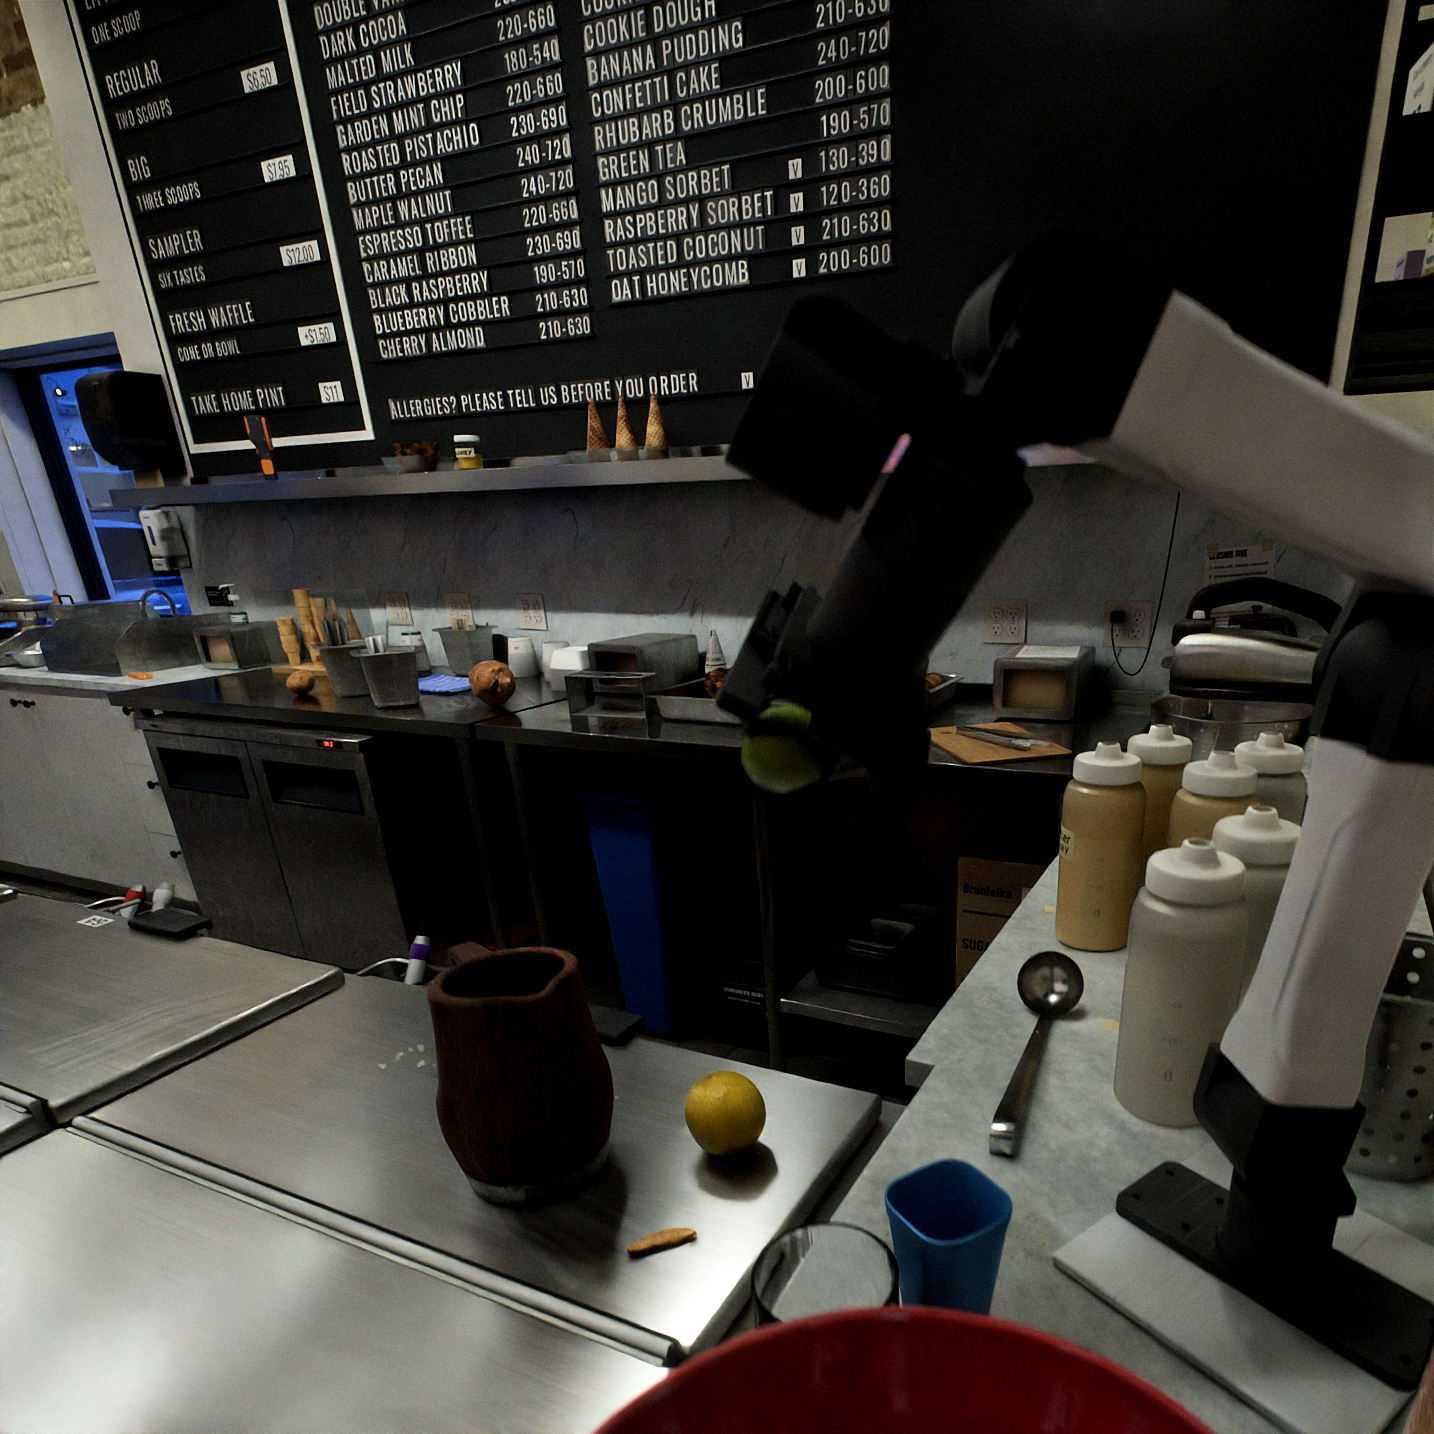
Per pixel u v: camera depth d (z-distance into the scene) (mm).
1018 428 371
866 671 432
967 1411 407
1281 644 1278
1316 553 435
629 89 2382
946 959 2239
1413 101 1024
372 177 2768
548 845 3209
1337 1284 581
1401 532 408
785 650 426
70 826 3663
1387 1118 673
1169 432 378
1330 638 491
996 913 2084
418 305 2862
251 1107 848
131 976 1104
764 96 2262
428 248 2775
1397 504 404
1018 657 2222
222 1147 794
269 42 2750
